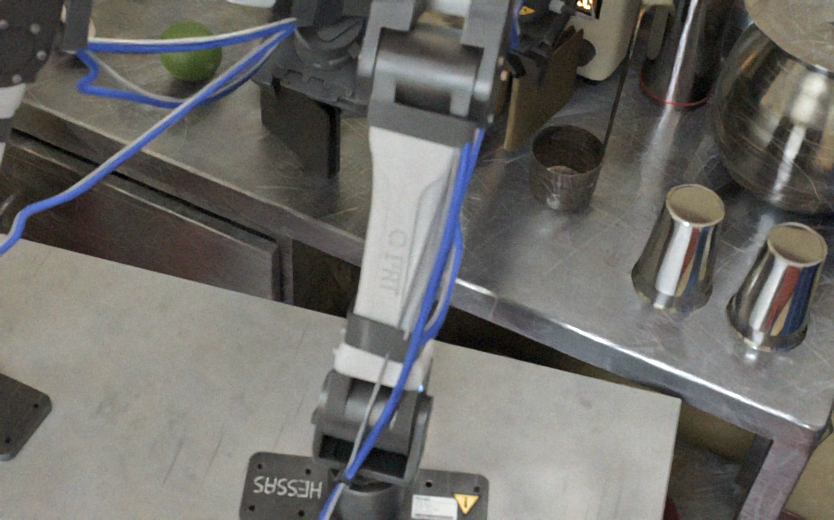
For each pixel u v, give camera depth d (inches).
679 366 45.16
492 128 52.93
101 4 57.12
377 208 35.07
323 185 50.21
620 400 44.65
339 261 58.11
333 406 37.41
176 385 44.07
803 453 45.93
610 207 50.24
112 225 55.83
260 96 51.35
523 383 44.93
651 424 44.03
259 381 44.38
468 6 34.64
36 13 33.36
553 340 46.99
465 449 42.97
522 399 44.47
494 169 51.32
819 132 46.49
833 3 46.55
